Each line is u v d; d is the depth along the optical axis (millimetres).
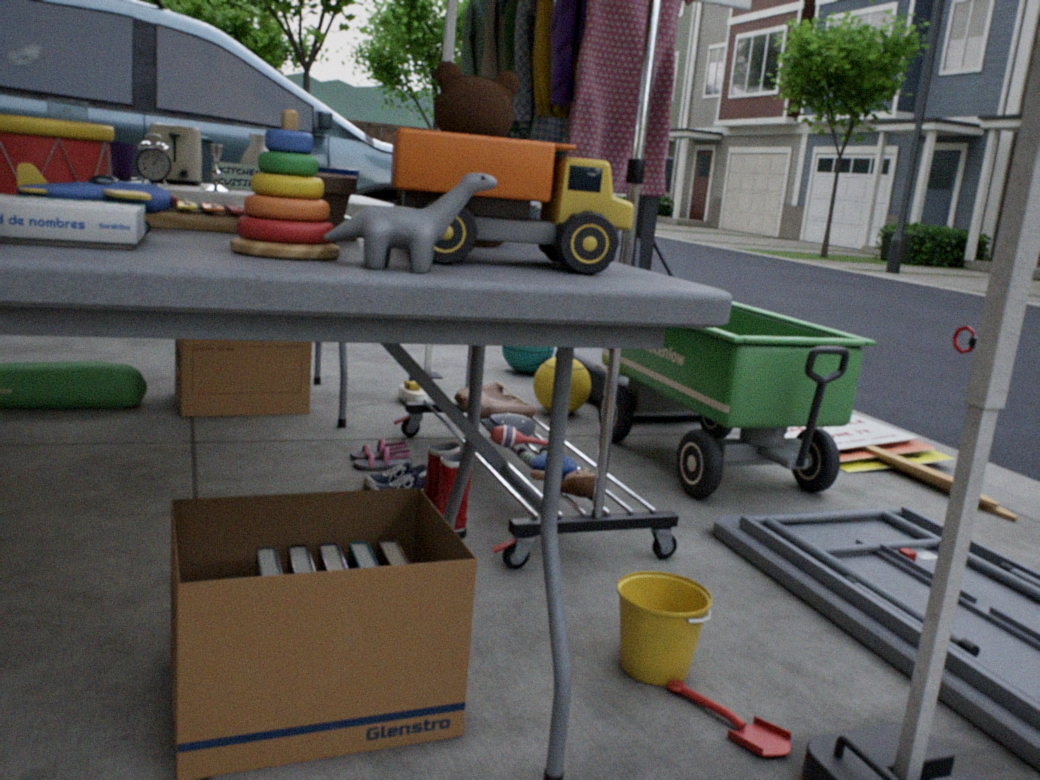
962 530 1227
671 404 3174
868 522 2439
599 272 1263
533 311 1045
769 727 1506
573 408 3409
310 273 955
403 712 1372
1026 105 1122
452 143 1129
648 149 2032
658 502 2582
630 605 1600
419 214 1044
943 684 1647
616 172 1991
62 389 2925
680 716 1532
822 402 2588
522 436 2537
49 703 1412
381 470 2639
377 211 1044
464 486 1747
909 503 2778
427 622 1350
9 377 2872
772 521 2301
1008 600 2016
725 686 1639
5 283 853
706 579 2091
